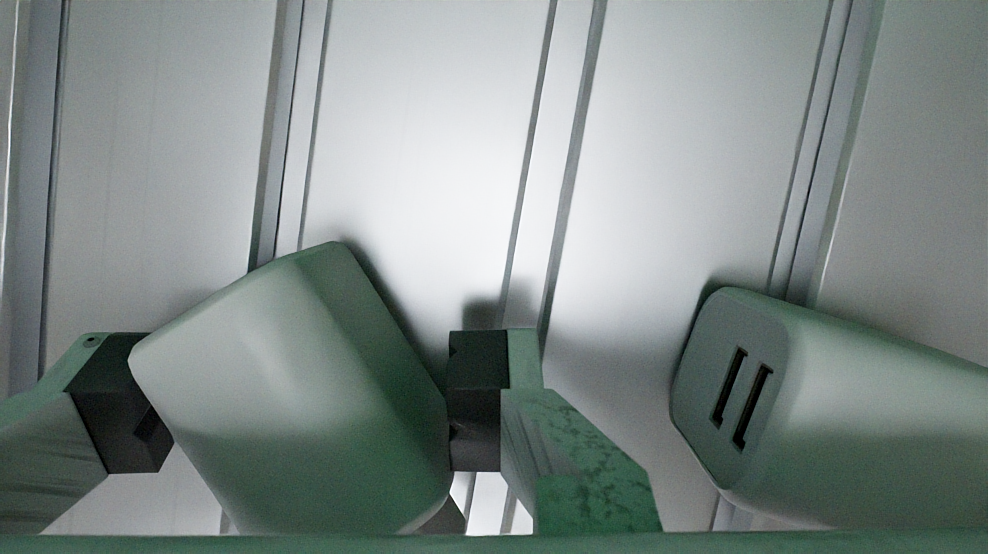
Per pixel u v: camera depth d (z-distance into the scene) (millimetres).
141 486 139
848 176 124
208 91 126
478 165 127
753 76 122
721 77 123
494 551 59
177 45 125
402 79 125
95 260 132
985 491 85
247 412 87
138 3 124
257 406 87
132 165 129
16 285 136
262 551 60
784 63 122
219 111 127
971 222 125
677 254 128
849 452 85
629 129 125
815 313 109
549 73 135
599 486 74
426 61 124
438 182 127
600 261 128
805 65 122
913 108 122
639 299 129
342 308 99
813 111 134
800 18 120
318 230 130
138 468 101
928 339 128
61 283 133
